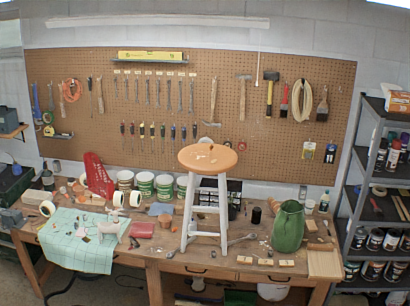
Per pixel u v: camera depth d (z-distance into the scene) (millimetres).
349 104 2150
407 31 1886
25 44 2356
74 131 2584
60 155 2707
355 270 2276
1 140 2788
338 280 1831
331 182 2414
